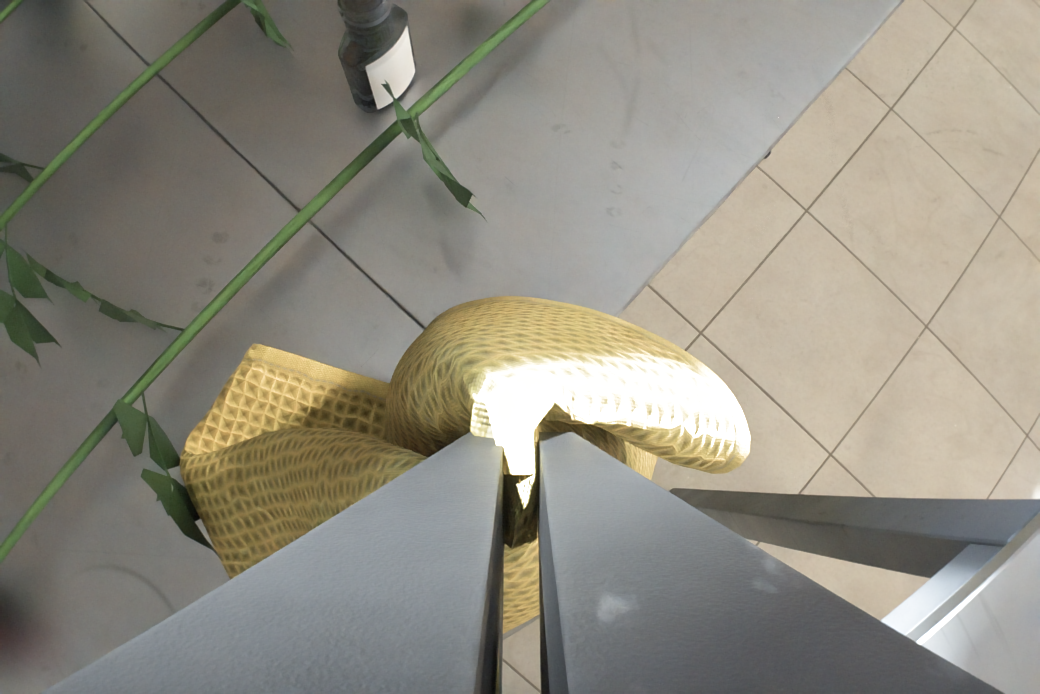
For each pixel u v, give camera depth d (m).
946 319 1.289
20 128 0.338
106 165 0.336
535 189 0.343
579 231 0.341
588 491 0.079
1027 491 1.244
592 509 0.073
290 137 0.342
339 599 0.050
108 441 0.315
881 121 1.349
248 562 0.278
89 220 0.331
